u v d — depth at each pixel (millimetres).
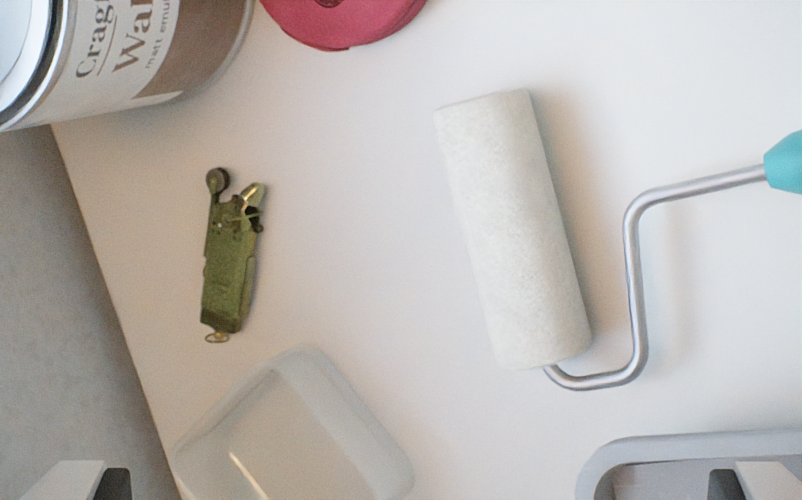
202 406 590
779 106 453
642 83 473
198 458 597
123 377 626
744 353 476
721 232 471
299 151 542
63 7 434
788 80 450
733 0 453
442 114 472
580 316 480
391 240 531
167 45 495
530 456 522
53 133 629
